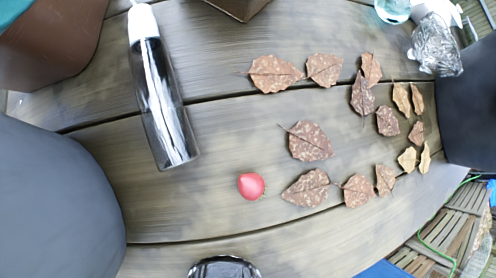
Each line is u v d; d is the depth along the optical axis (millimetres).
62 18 80
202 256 152
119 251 117
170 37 161
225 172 160
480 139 114
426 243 926
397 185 186
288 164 168
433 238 920
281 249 162
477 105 114
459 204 1050
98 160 144
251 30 171
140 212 147
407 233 188
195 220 154
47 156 72
